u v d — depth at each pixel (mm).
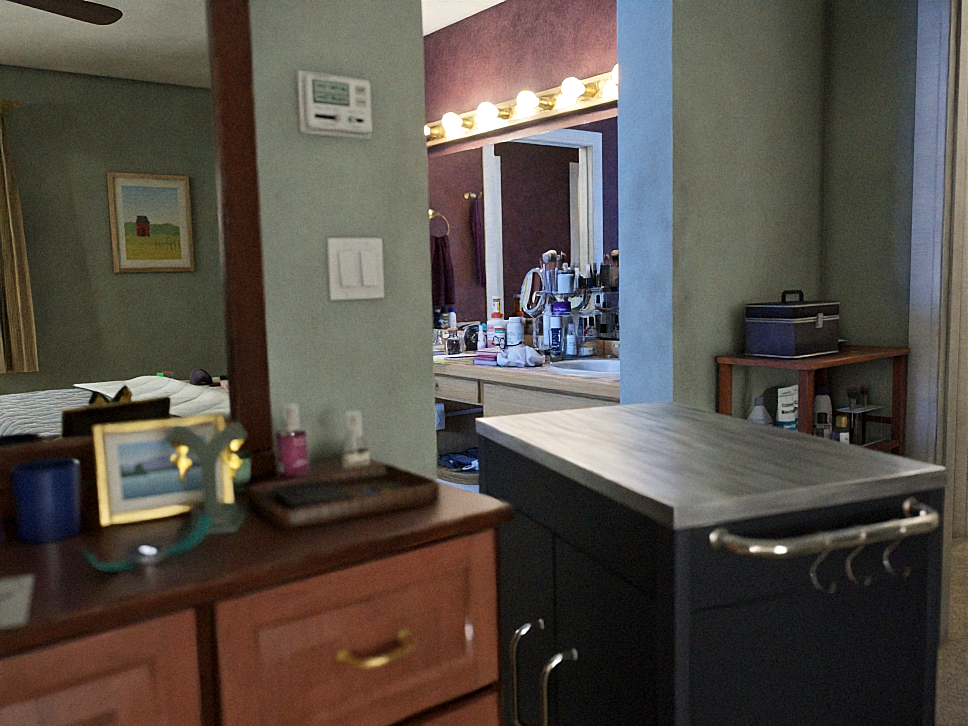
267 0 1440
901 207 2514
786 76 2533
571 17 3537
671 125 2230
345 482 1322
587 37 3474
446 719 1159
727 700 1183
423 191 1663
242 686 969
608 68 3396
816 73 2631
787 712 1225
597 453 1457
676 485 1228
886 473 1267
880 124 2542
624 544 1257
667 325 2299
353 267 1566
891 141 2520
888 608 1279
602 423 1742
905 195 2501
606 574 1317
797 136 2591
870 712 1285
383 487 1270
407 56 1619
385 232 1616
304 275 1518
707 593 1153
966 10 2387
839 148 2651
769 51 2471
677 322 2297
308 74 1471
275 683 1001
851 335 2673
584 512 1376
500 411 3218
